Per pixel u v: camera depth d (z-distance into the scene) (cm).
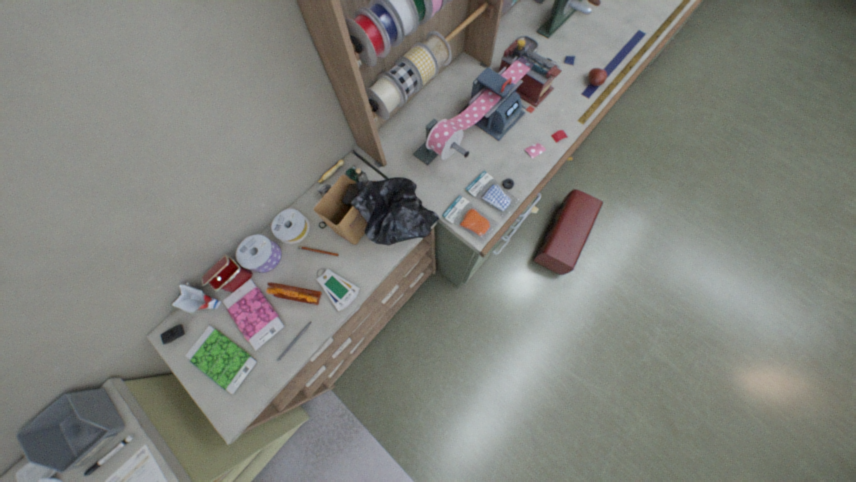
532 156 109.7
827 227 189.8
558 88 119.8
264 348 91.2
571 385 165.4
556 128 113.7
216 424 84.9
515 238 193.9
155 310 90.3
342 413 164.4
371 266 98.4
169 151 65.0
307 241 102.0
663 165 207.7
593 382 165.5
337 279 95.6
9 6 39.1
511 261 189.1
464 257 120.3
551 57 125.1
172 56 55.1
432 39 94.0
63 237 60.1
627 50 125.1
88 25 45.2
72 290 68.0
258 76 69.4
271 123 80.0
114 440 86.2
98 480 83.1
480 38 116.7
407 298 171.7
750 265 183.6
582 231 172.4
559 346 172.1
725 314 174.9
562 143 111.4
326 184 104.7
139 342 93.5
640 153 211.3
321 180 107.9
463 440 158.6
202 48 57.8
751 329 171.8
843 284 178.3
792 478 149.0
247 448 113.0
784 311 174.4
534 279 184.9
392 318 180.0
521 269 187.2
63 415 86.2
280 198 100.9
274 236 102.9
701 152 210.1
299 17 68.1
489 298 182.1
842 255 183.8
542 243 184.6
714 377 164.5
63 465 81.2
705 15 252.3
